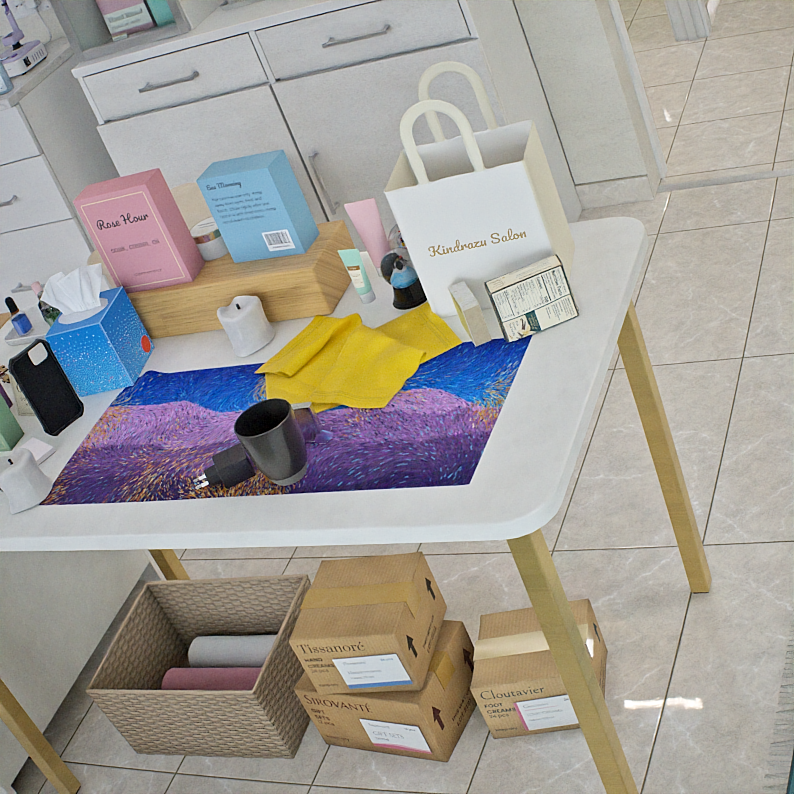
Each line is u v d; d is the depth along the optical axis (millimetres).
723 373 2905
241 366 2088
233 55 3449
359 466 1751
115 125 3702
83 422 2129
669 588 2434
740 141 3765
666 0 4451
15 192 3820
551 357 1801
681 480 2258
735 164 3663
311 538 1686
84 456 2035
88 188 2182
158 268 2196
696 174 3693
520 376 1790
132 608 2629
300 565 2890
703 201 3555
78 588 2770
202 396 2055
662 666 2285
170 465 1923
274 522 1718
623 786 1897
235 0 3536
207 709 2385
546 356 1807
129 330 2184
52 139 3745
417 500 1649
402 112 3373
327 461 1787
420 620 2247
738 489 2583
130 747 2596
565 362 1779
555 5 3396
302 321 2139
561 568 2587
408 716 2233
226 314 2094
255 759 2452
